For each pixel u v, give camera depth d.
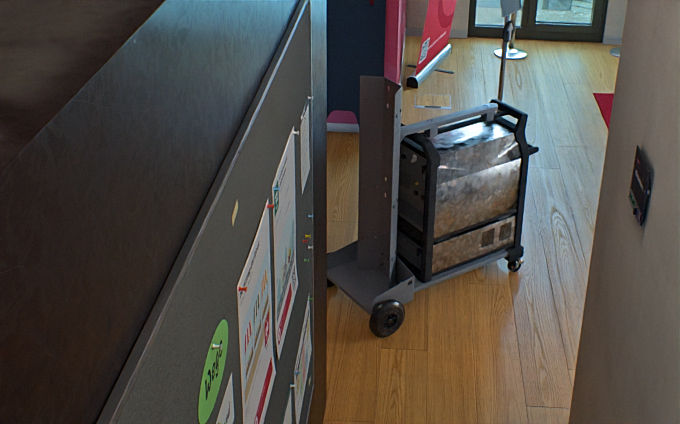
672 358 2.128
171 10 1.076
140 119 0.976
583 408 3.165
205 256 1.254
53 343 0.772
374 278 4.460
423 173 4.272
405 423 3.748
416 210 4.401
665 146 2.260
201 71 1.233
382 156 4.259
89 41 0.914
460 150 4.285
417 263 4.483
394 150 4.033
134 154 0.961
